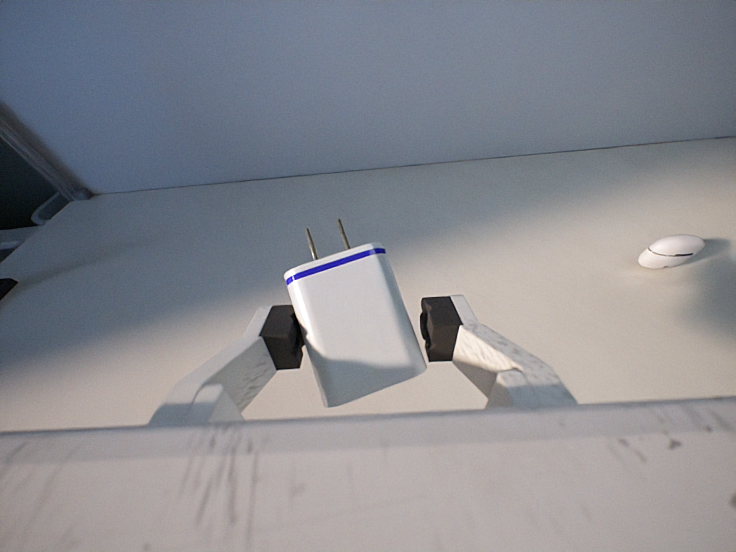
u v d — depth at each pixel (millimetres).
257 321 84
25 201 1108
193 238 418
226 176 519
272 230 421
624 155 517
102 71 379
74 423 248
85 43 355
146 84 395
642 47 413
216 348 291
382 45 384
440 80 424
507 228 395
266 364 83
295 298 84
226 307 327
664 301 300
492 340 71
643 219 392
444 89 435
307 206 460
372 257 85
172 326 313
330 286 83
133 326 315
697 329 276
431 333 81
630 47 411
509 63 414
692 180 451
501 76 427
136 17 340
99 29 346
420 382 256
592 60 421
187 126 444
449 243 380
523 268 343
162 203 491
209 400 60
